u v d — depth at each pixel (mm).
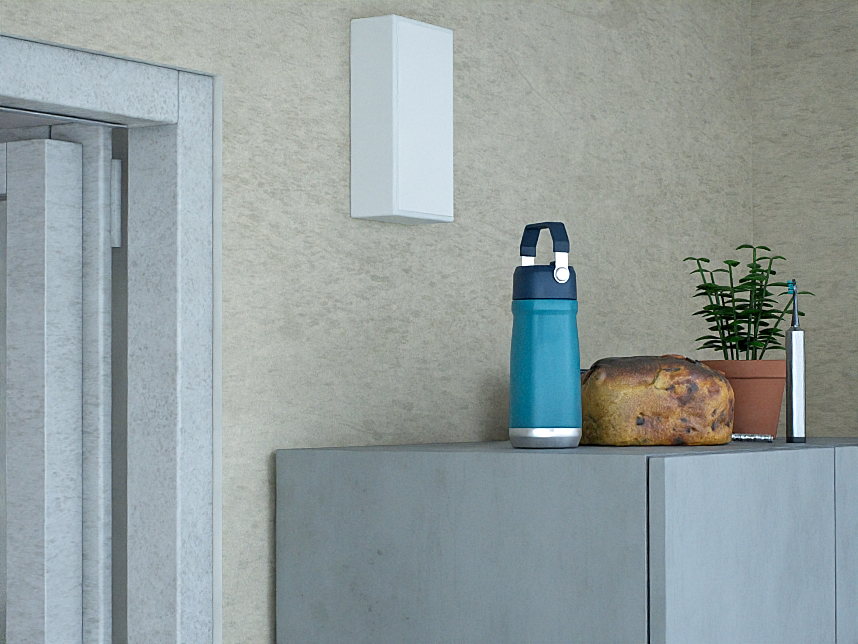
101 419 2106
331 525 2106
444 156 2339
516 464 1988
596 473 1940
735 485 2025
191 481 2072
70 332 2103
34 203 2083
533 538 1976
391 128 2262
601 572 1934
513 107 2586
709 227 3042
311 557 2119
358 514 2088
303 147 2222
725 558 2003
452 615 2023
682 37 2983
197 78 2093
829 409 3091
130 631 2086
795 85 3135
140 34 2008
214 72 2100
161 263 2076
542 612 1968
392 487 2067
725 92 3098
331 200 2263
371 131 2277
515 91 2591
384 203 2264
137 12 2005
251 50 2151
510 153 2578
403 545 2057
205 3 2091
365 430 2306
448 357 2450
